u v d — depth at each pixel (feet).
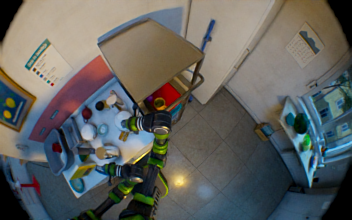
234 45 2.408
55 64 1.229
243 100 5.888
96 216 1.139
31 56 0.633
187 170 4.908
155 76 1.433
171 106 1.725
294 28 1.553
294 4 0.931
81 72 1.894
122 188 1.758
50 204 2.427
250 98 5.339
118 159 2.307
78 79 1.942
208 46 3.136
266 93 4.255
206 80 4.414
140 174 1.462
